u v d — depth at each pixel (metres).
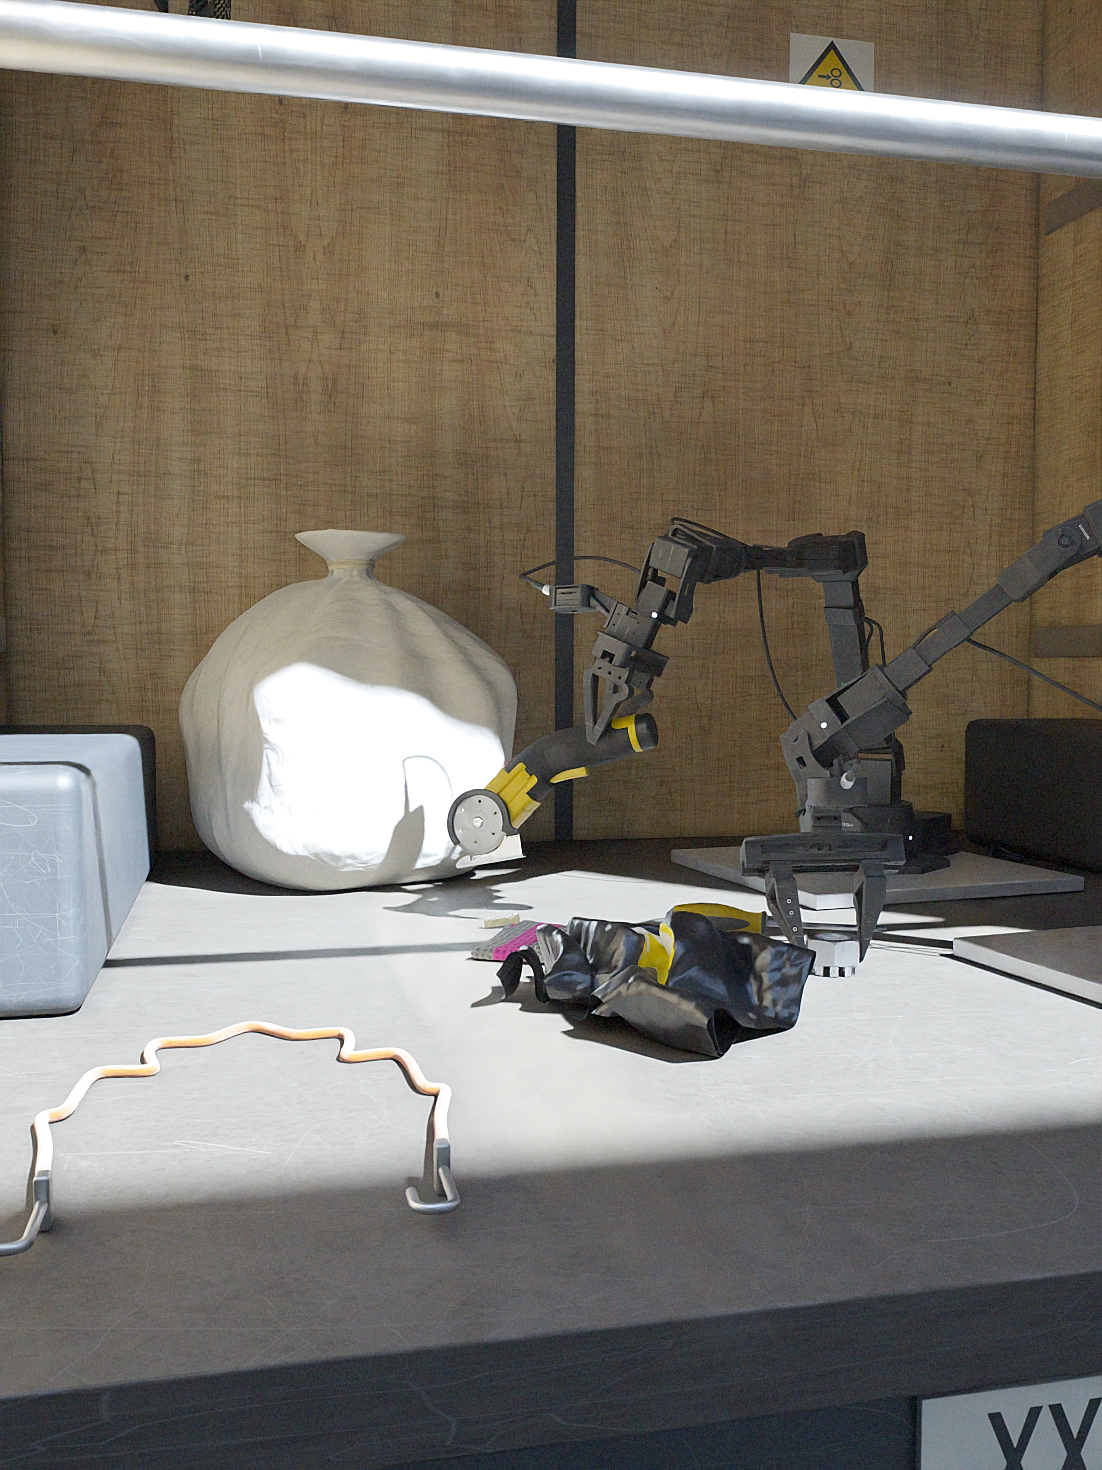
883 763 1.687
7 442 1.865
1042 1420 0.649
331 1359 0.522
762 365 2.117
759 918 1.313
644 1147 0.751
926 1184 0.698
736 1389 0.562
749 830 2.155
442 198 1.986
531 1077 0.878
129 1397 0.504
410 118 1.969
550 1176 0.708
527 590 2.049
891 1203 0.673
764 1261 0.607
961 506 2.212
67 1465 0.500
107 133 1.873
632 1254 0.614
